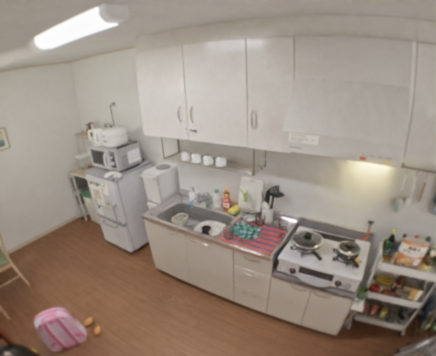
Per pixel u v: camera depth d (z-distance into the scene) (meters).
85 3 0.784
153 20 1.288
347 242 1.620
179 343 1.869
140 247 3.103
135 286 2.493
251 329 1.980
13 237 2.922
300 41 1.267
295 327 1.956
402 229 1.697
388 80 1.117
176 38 1.668
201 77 1.678
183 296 2.370
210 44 1.544
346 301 1.570
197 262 2.223
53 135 3.196
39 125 2.995
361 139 1.159
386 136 1.103
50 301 2.220
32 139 2.957
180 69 1.734
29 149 2.950
